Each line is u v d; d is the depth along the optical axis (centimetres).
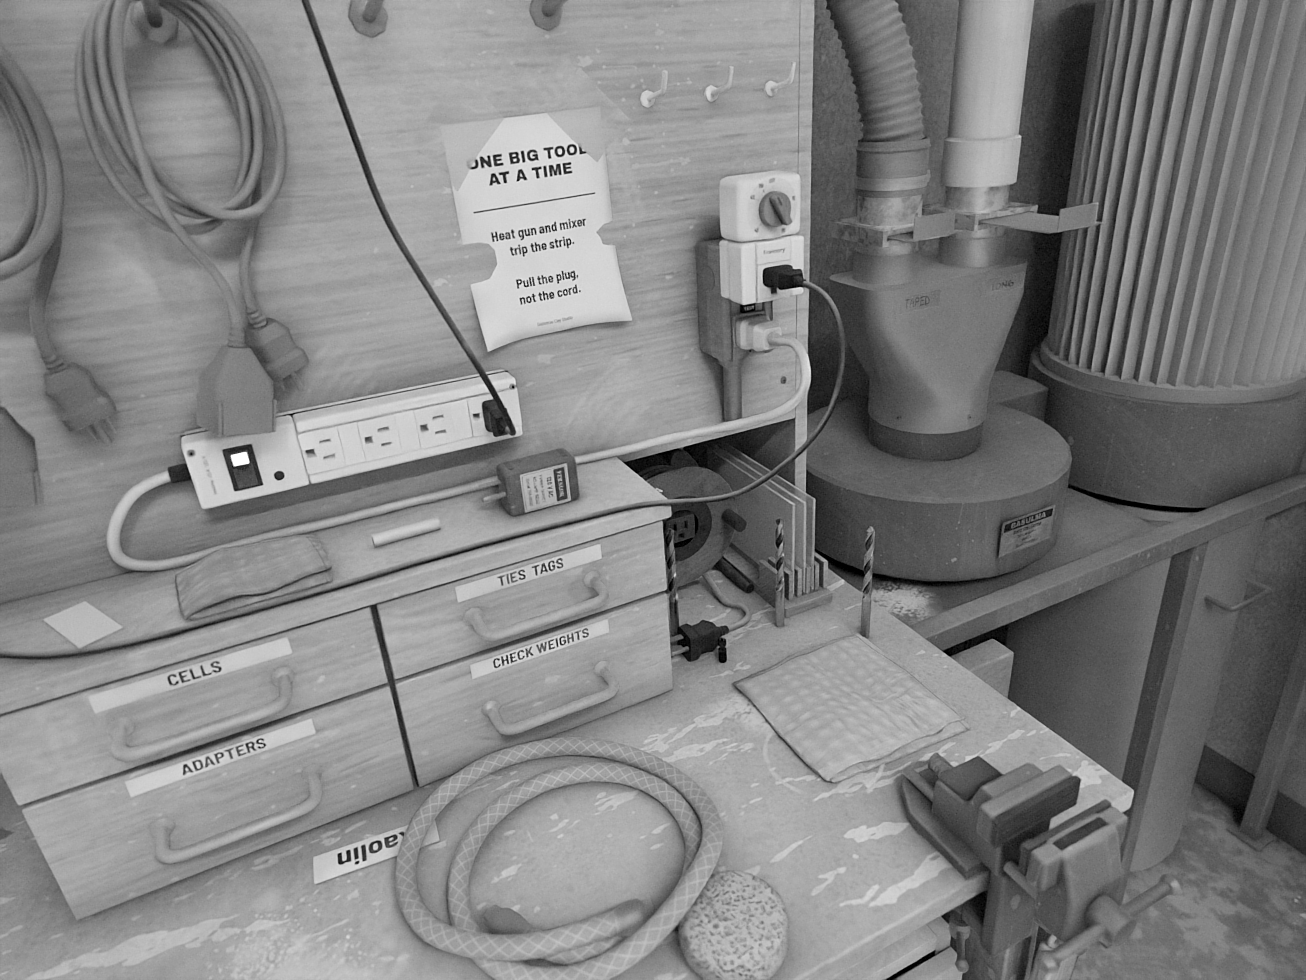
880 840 63.7
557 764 72.6
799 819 65.9
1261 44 107.3
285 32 58.0
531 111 67.0
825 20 121.2
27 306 57.0
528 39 65.0
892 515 107.7
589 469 77.8
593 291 74.3
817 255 134.8
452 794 68.9
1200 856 168.7
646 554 72.5
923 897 59.3
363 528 70.0
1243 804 176.6
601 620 72.9
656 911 55.3
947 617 103.3
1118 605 143.0
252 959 58.1
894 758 70.8
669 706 78.3
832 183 131.3
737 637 87.1
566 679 73.4
